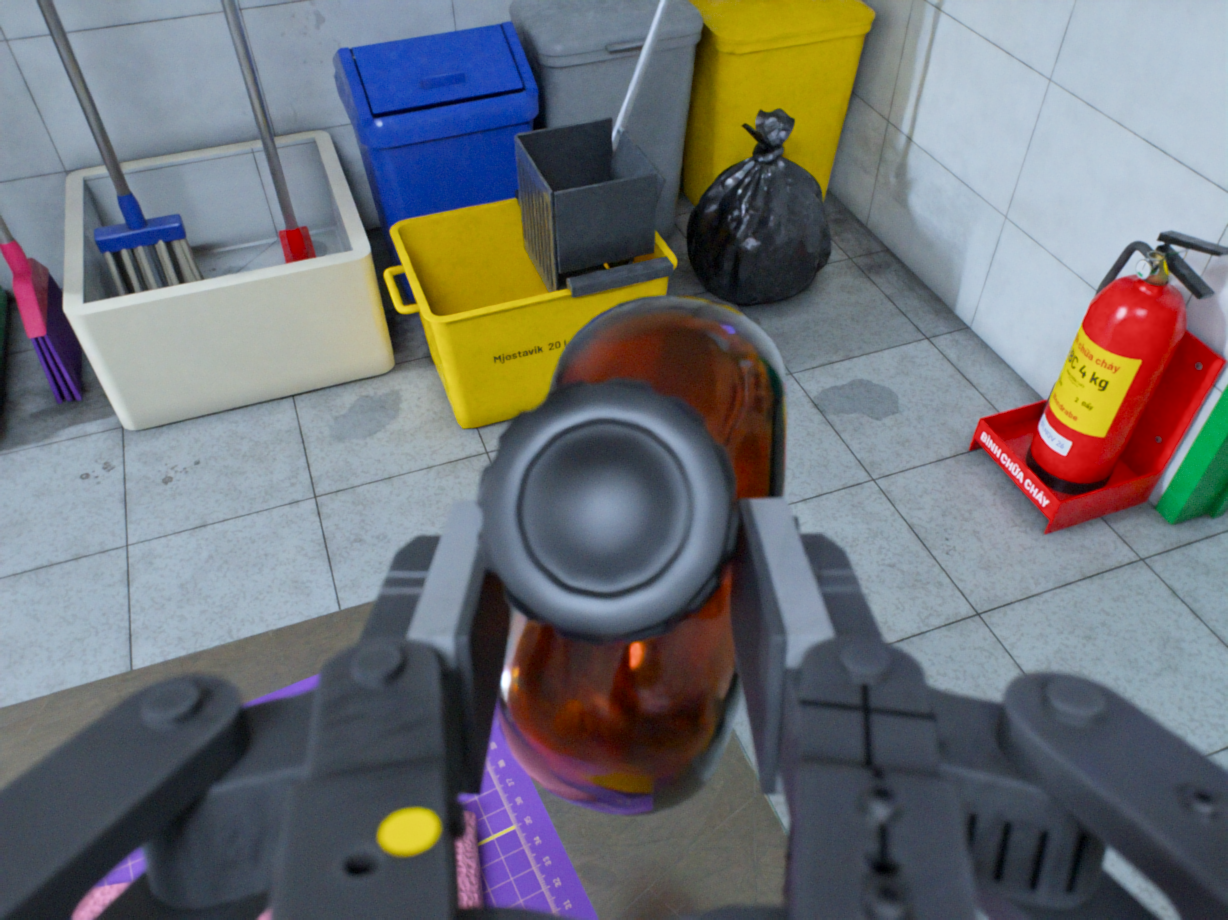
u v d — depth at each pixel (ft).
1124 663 4.649
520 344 5.446
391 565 0.421
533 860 1.360
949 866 0.227
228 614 4.903
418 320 6.565
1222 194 4.469
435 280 6.055
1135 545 5.146
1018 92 5.491
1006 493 5.412
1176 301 4.487
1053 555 5.105
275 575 5.071
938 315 6.536
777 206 6.110
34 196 6.375
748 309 6.608
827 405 5.928
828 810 0.243
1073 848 0.302
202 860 0.308
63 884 0.253
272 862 0.317
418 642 0.339
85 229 5.873
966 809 0.308
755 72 6.311
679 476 0.376
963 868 0.226
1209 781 0.275
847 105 6.771
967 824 0.310
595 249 5.338
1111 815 0.270
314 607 4.926
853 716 0.301
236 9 5.247
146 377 5.607
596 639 0.374
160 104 6.261
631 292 5.453
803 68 6.403
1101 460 5.054
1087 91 5.038
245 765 0.308
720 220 6.255
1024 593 4.938
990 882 0.316
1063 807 0.286
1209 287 4.257
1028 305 5.854
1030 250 5.719
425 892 0.222
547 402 0.387
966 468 5.549
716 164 6.833
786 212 6.171
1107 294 4.603
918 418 5.839
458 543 0.411
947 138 6.162
